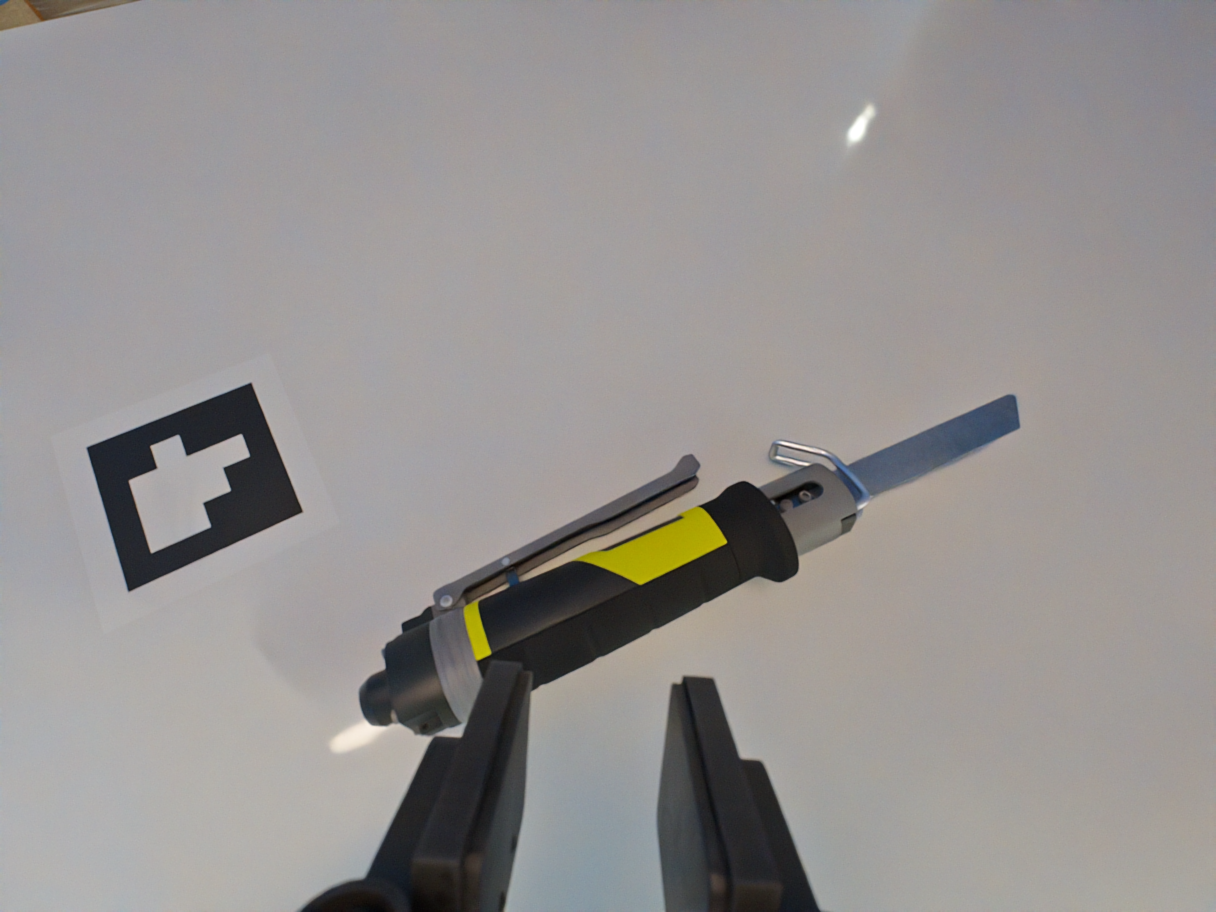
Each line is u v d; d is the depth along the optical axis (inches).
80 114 8.71
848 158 9.80
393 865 2.45
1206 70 11.56
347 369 7.60
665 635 6.75
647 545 6.12
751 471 7.59
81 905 5.41
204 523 6.74
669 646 6.71
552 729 6.29
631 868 5.90
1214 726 6.93
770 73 10.39
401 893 2.11
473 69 9.77
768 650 6.79
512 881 5.77
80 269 7.78
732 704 6.54
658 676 6.58
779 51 10.63
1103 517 7.80
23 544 6.49
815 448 7.05
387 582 6.69
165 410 7.18
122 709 6.01
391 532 6.90
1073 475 7.99
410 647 5.66
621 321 8.24
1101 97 10.97
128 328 7.54
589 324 8.17
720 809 2.52
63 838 5.58
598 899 5.78
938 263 9.14
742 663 6.71
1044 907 6.10
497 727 2.95
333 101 9.24
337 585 6.63
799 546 6.27
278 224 8.32
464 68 9.76
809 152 9.77
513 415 7.57
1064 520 7.73
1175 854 6.39
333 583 6.63
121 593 6.39
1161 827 6.48
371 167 8.83
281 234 8.26
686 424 7.75
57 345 7.37
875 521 7.49
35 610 6.26
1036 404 8.35
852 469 7.03
